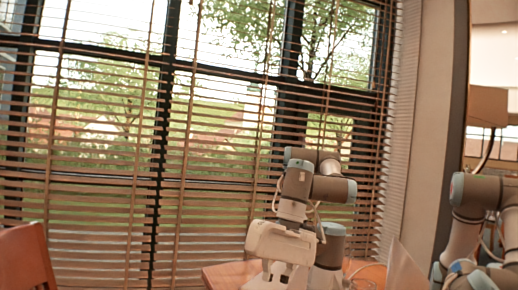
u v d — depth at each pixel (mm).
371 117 2176
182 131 1647
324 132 1895
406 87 1996
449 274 622
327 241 1041
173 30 1693
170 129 1638
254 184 1772
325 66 1878
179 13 1699
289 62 1908
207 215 1699
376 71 2191
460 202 718
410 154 1934
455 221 752
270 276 747
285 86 1920
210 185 1726
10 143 1410
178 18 1640
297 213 775
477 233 730
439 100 1774
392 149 2059
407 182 1935
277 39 1804
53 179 1463
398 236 1945
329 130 1926
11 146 1474
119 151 1585
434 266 813
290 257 775
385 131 2129
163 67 1686
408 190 1922
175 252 1653
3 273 764
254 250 709
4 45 1504
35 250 932
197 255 1717
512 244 608
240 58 1730
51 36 1449
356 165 1976
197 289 1726
